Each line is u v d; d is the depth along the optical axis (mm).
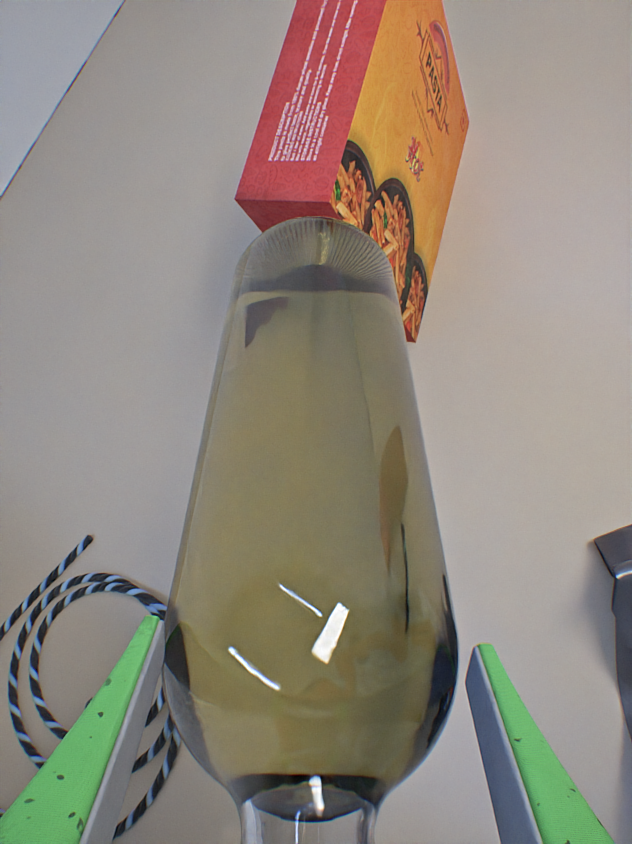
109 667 567
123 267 687
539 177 539
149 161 716
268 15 708
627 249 497
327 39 383
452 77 511
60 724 570
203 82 718
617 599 389
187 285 648
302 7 398
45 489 647
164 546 579
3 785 575
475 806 435
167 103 730
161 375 630
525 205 537
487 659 143
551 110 551
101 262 701
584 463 468
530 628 452
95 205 729
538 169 541
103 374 658
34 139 798
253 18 716
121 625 574
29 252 749
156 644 141
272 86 389
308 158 364
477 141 570
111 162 738
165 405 619
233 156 671
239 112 685
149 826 515
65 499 634
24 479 660
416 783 452
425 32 440
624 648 405
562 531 461
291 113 378
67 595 595
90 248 714
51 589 612
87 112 778
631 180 510
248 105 683
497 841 425
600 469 463
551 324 503
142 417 626
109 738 115
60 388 675
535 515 471
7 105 753
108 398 647
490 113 573
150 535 587
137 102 749
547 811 108
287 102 381
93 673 571
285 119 378
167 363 632
